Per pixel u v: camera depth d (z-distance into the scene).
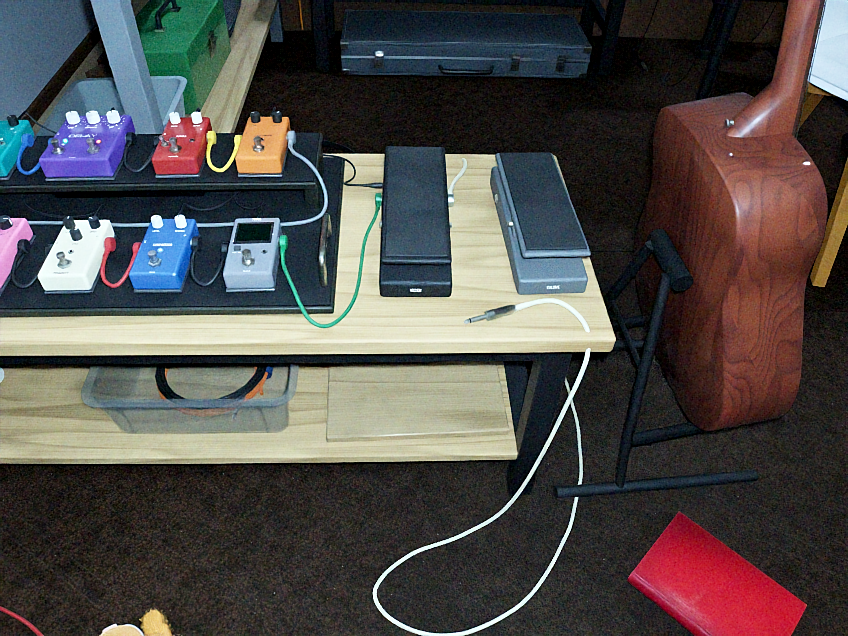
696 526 1.078
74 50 1.918
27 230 0.843
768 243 0.778
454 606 1.003
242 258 0.799
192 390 1.118
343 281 0.855
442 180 0.892
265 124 0.915
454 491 1.144
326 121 2.021
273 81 2.201
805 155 0.775
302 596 1.006
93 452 1.024
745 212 0.761
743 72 2.391
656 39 2.570
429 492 1.141
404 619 0.987
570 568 1.051
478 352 0.805
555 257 0.851
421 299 0.836
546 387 0.919
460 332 0.798
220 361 0.871
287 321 0.801
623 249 1.628
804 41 0.723
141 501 1.108
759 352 0.888
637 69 2.365
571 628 0.984
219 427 1.067
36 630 0.945
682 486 1.145
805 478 1.180
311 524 1.091
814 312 1.492
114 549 1.046
